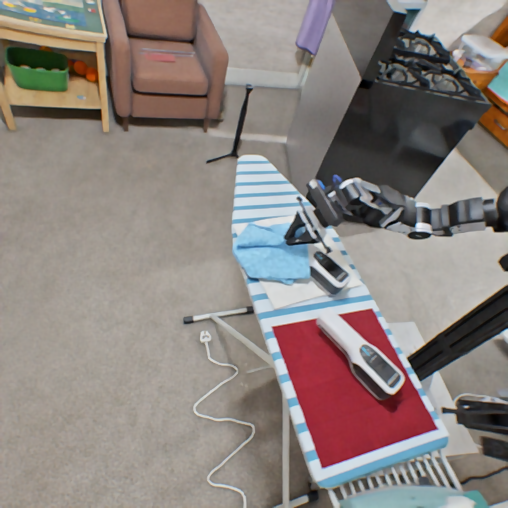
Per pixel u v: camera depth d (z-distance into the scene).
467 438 1.244
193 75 2.362
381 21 1.607
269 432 1.563
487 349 2.099
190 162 2.502
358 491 1.507
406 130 1.955
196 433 1.498
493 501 1.624
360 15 1.815
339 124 1.912
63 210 2.020
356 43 1.822
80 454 1.372
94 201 2.107
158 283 1.875
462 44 3.693
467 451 1.218
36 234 1.891
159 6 2.373
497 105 3.833
